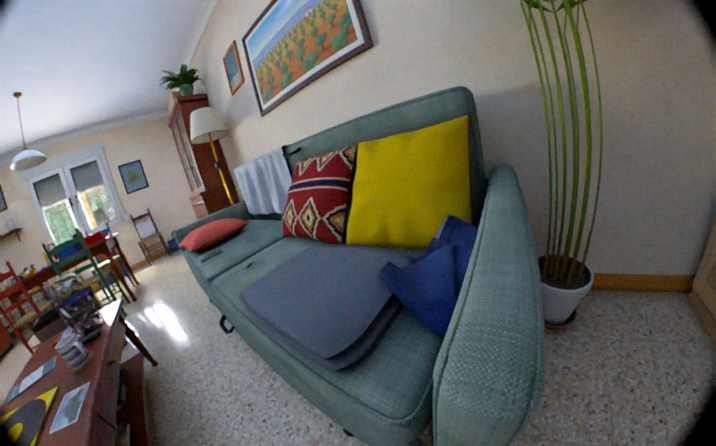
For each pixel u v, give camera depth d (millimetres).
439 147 582
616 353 363
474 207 704
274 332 397
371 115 820
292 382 514
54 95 1164
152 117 3071
